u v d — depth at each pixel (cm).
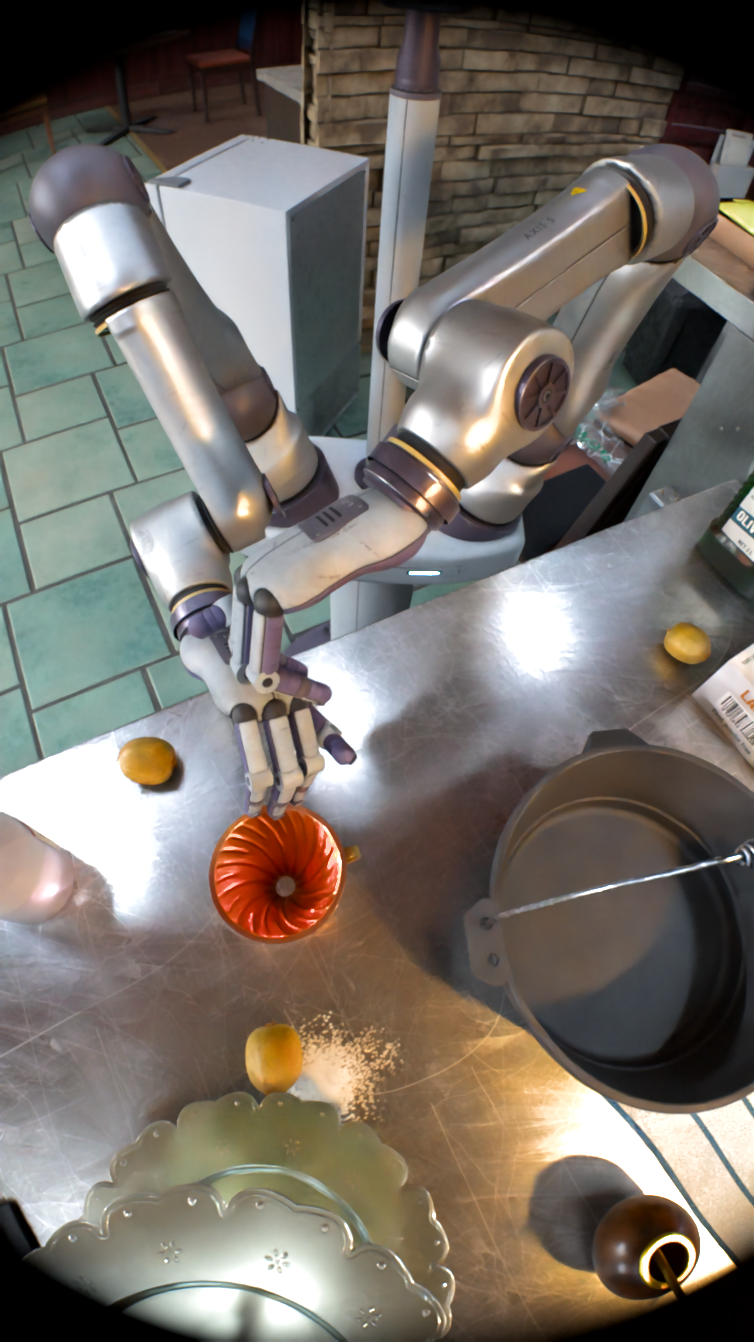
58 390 225.4
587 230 37.7
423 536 35.5
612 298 53.1
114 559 186.6
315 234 152.7
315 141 169.1
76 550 187.3
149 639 173.6
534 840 60.0
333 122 165.3
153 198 145.5
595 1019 52.1
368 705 66.7
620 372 256.7
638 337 242.7
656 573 79.4
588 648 72.6
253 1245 25.7
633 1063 49.9
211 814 59.6
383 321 39.4
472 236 219.6
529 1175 46.3
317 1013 51.7
